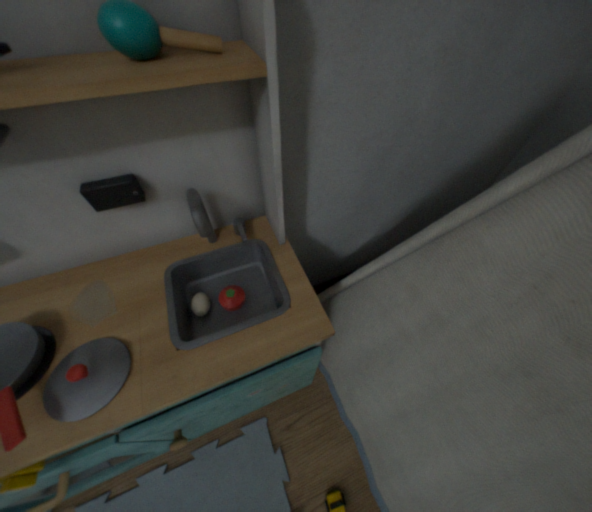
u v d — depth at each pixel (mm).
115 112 299
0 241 360
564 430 294
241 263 505
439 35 403
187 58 248
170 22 261
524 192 295
